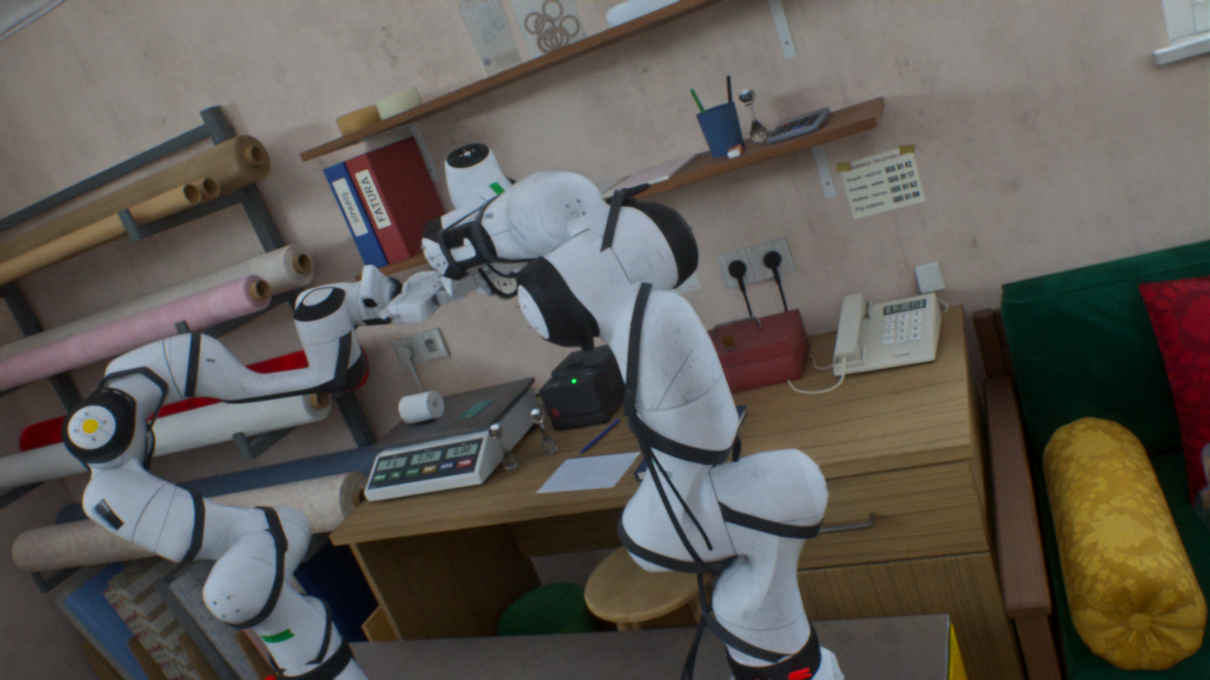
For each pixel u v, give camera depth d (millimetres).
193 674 2838
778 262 1907
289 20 2108
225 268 2282
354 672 1505
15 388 2722
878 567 1454
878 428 1448
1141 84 1577
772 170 1864
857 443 1426
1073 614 1217
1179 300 1454
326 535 2282
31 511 3022
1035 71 1627
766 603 1051
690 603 1782
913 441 1368
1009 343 1669
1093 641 1201
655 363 928
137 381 1433
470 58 1992
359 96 2125
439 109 1908
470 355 2316
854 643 1264
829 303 1936
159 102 2335
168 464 2907
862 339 1726
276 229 2341
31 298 2818
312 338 1535
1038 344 1615
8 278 2227
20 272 2198
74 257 2676
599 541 2332
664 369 929
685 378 935
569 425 1928
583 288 951
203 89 2270
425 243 1307
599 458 1734
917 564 1427
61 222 2373
